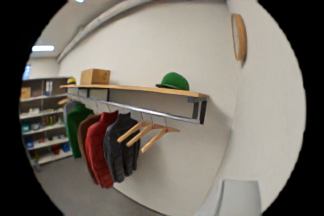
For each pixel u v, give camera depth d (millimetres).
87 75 968
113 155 729
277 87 130
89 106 1606
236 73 717
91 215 800
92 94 1533
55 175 1175
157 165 1112
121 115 780
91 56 1535
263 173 121
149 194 1232
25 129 777
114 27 1251
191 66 875
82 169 1838
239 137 449
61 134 2081
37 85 1221
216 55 770
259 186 110
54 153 1646
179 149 989
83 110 1243
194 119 602
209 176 875
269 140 146
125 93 1204
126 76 1180
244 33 312
